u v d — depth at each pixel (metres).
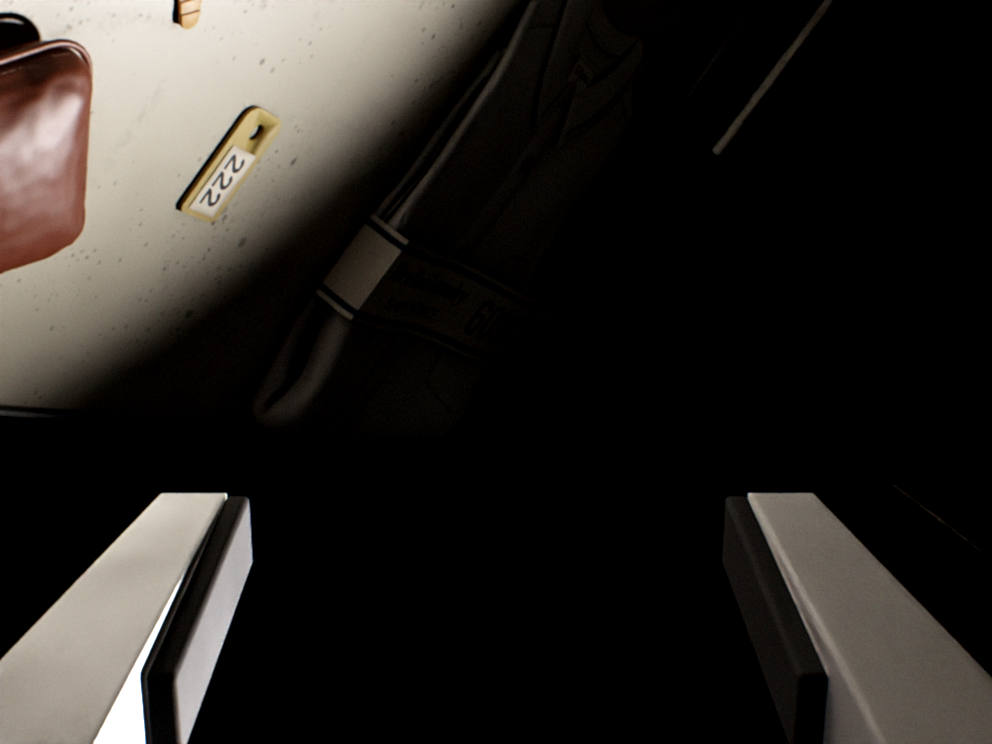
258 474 3.108
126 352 0.713
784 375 4.744
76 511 2.627
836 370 4.748
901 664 0.095
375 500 3.734
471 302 0.935
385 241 0.800
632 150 1.047
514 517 4.805
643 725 4.815
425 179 0.797
